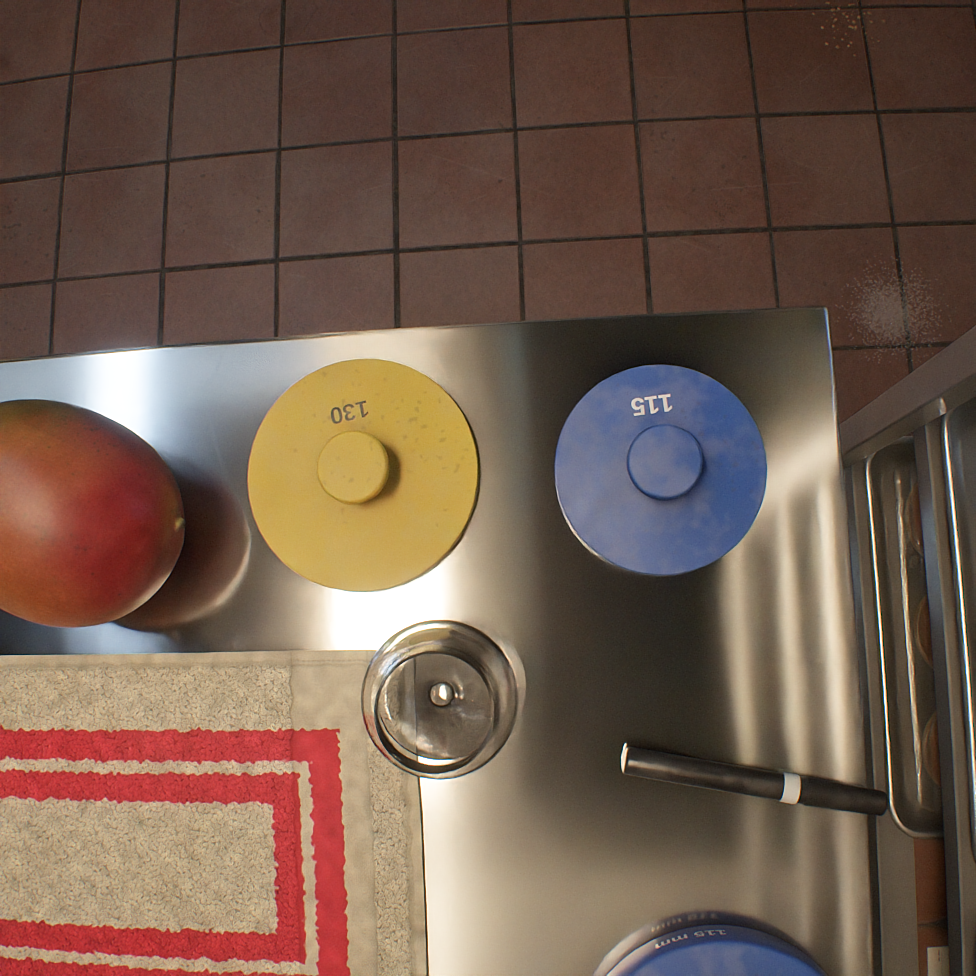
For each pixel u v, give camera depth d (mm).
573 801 469
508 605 485
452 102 1500
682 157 1457
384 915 464
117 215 1520
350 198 1490
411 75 1513
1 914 478
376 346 510
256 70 1538
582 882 463
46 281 1517
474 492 486
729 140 1455
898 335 1392
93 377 521
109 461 430
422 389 496
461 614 487
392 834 470
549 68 1496
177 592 500
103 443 434
